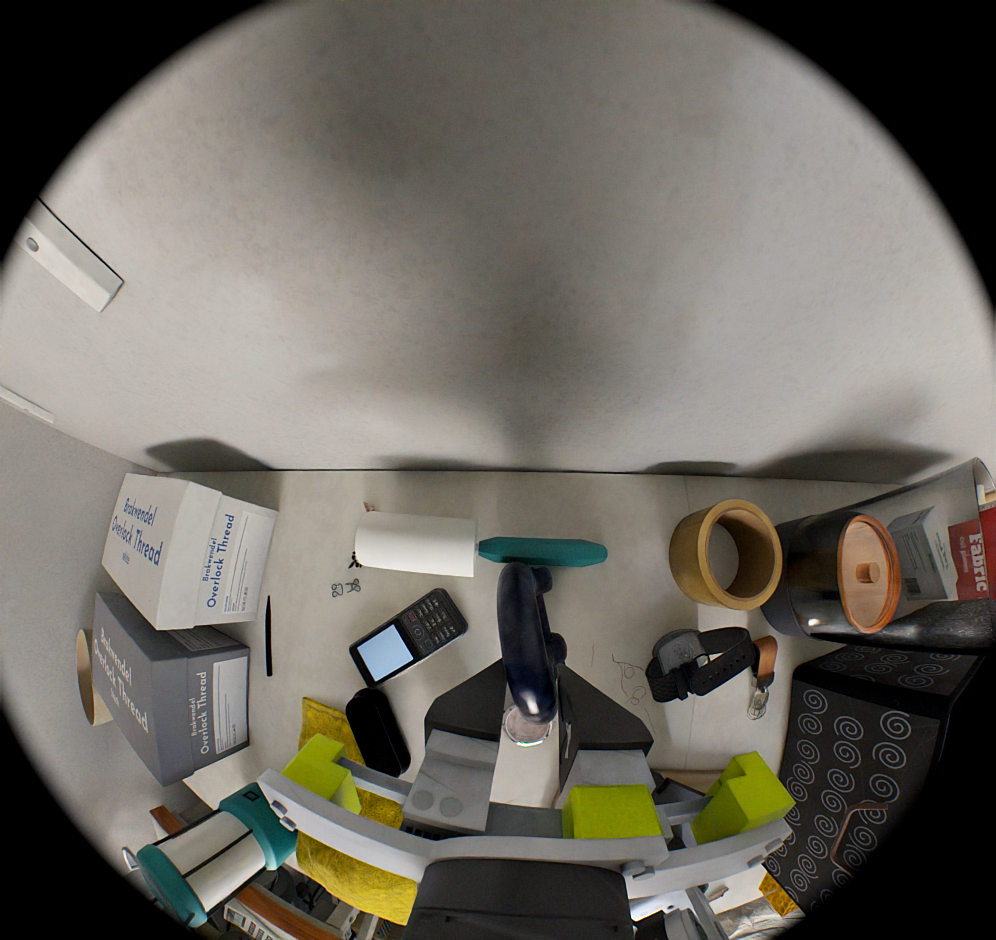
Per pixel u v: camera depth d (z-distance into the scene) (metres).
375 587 0.243
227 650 0.204
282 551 0.270
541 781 0.163
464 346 0.115
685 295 0.075
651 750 0.158
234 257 0.060
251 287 0.074
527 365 0.125
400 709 0.200
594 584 0.219
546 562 0.212
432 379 0.139
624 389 0.134
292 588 0.253
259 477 0.314
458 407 0.165
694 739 0.154
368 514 0.212
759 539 0.176
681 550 0.196
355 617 0.235
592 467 0.246
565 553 0.209
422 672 0.211
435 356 0.122
